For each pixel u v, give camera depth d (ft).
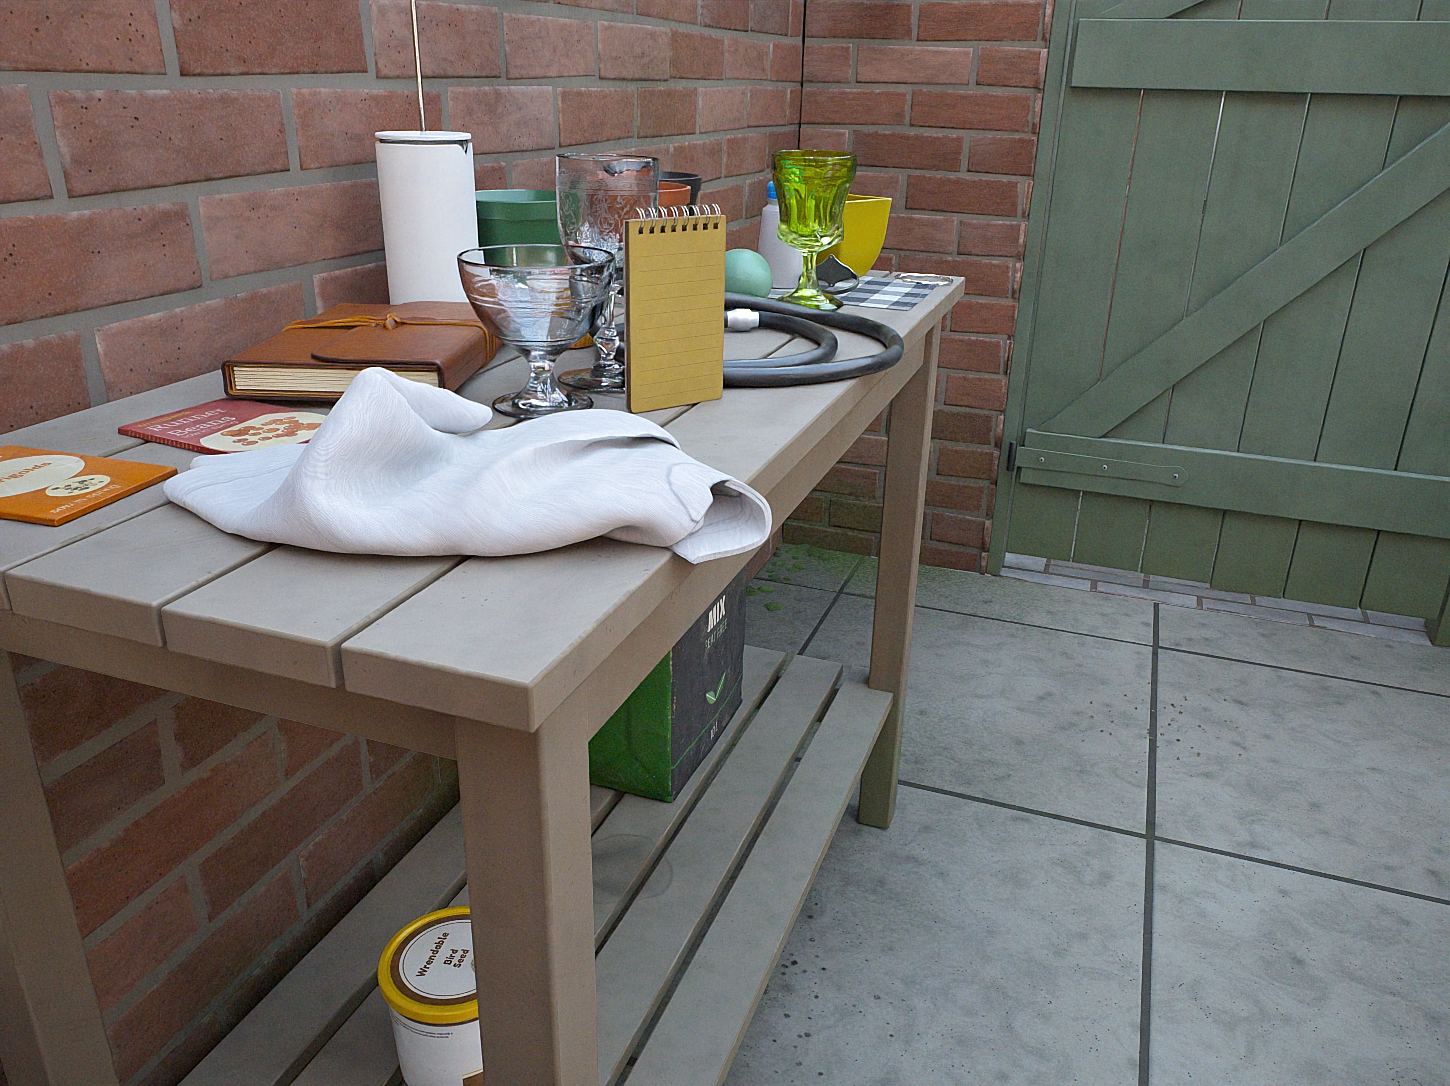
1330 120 6.149
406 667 1.445
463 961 2.838
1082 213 6.747
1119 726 5.969
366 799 3.752
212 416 2.362
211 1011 3.200
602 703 1.840
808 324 3.234
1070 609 7.277
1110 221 6.709
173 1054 3.072
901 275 4.296
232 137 2.780
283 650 1.508
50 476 1.999
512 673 1.413
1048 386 7.177
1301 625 7.154
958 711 6.075
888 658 4.778
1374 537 6.827
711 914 4.563
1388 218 6.162
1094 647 6.796
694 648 3.987
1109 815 5.243
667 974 3.293
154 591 1.609
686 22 5.258
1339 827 5.197
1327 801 5.384
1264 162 6.327
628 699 3.938
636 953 3.367
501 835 1.665
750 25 6.051
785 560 7.908
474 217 3.208
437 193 3.081
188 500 1.861
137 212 2.557
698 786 4.186
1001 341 7.177
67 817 2.629
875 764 4.989
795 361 2.843
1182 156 6.457
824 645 6.745
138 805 2.832
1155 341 6.811
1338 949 4.452
